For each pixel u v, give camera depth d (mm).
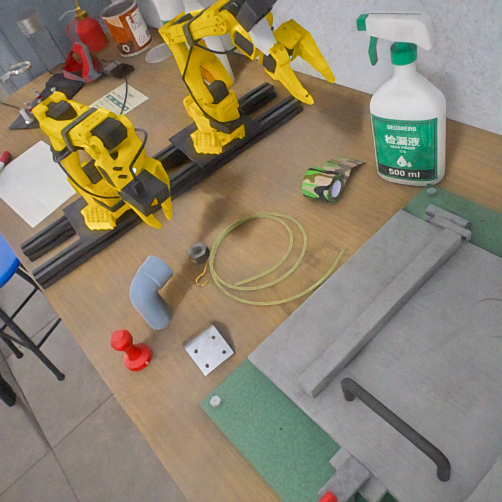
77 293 841
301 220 796
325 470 530
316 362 560
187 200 915
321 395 554
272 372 590
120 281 829
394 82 657
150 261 696
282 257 758
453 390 515
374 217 755
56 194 1056
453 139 813
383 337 577
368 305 611
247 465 570
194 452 599
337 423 529
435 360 541
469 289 584
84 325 788
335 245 742
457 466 469
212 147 910
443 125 683
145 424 643
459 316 566
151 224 697
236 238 813
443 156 726
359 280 638
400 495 468
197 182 934
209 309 734
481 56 723
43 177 1118
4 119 1394
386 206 762
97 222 866
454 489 458
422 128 679
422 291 601
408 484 472
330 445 546
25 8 1467
